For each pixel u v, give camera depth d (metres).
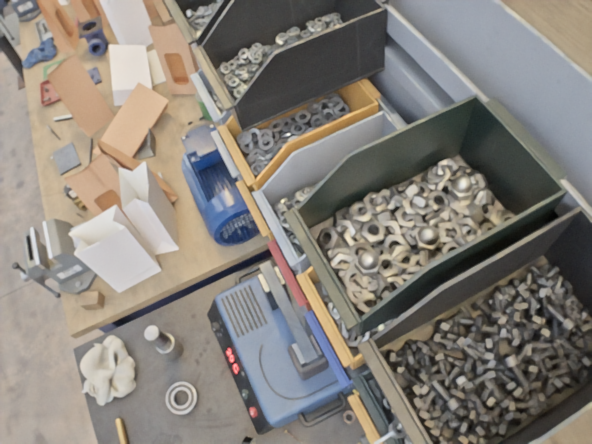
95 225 1.085
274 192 0.505
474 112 0.330
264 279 0.955
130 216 1.107
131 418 1.068
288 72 0.391
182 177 1.419
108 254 1.084
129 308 1.218
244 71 0.442
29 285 2.294
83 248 1.051
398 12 0.407
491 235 0.269
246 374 0.990
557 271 0.310
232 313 1.050
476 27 0.320
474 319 0.301
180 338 1.161
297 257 0.449
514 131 0.301
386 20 0.390
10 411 1.966
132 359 1.120
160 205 1.191
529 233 0.315
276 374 0.974
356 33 0.388
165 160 1.460
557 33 0.258
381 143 0.313
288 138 0.554
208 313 1.129
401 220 0.344
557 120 0.287
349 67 0.419
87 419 1.930
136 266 1.188
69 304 1.234
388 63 0.430
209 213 1.162
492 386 0.279
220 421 1.051
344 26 0.375
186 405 1.058
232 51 0.460
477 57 0.335
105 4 1.575
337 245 0.345
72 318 1.212
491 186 0.355
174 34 1.400
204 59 0.429
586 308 0.303
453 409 0.265
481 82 0.344
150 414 1.070
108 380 1.085
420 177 0.373
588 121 0.262
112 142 1.444
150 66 1.694
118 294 1.237
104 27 1.879
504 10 0.285
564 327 0.280
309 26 0.464
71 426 1.918
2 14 1.929
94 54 1.730
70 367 2.056
